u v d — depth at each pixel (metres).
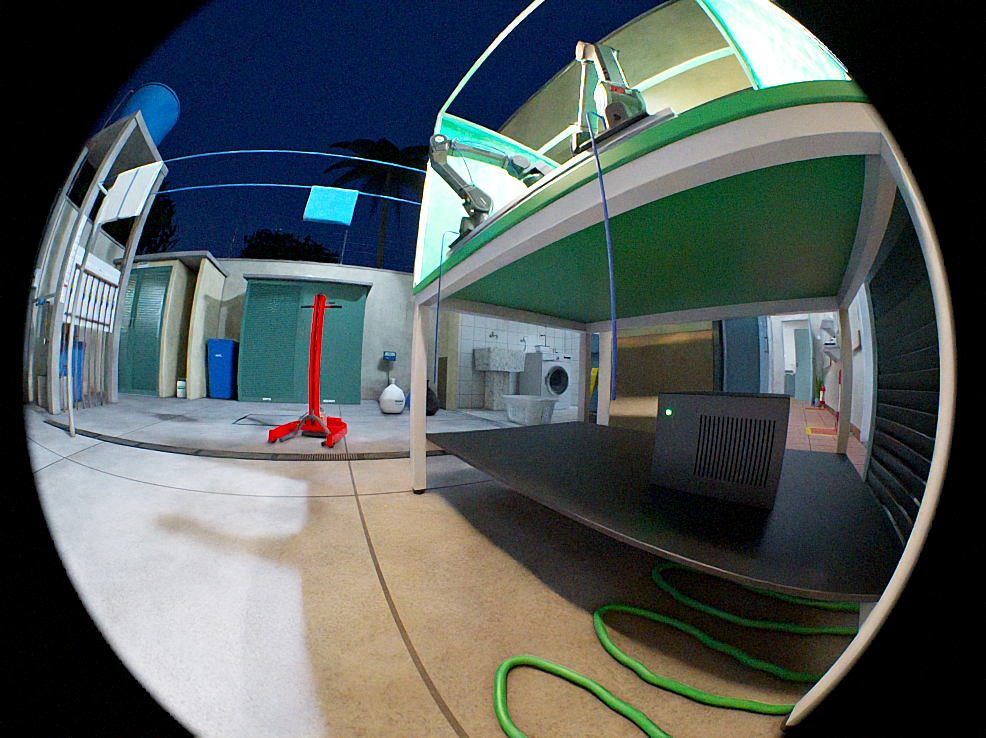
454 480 1.253
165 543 0.312
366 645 0.317
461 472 1.372
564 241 0.604
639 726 0.129
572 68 1.706
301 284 3.529
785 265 0.447
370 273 4.771
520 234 0.530
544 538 0.760
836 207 0.169
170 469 0.692
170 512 0.441
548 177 0.460
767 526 0.273
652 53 0.968
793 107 0.079
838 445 0.443
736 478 0.395
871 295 0.338
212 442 1.212
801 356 4.936
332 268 4.420
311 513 0.769
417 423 1.064
